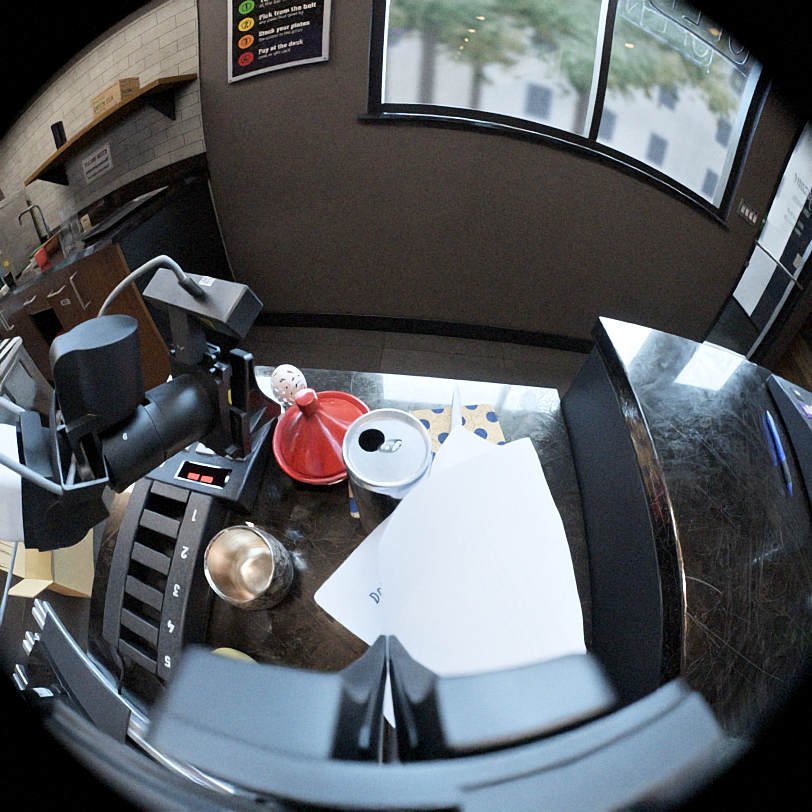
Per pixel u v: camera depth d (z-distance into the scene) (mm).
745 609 118
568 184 954
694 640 119
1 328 768
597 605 259
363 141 908
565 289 1348
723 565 153
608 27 333
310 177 1022
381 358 1529
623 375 285
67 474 113
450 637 138
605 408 318
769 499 182
